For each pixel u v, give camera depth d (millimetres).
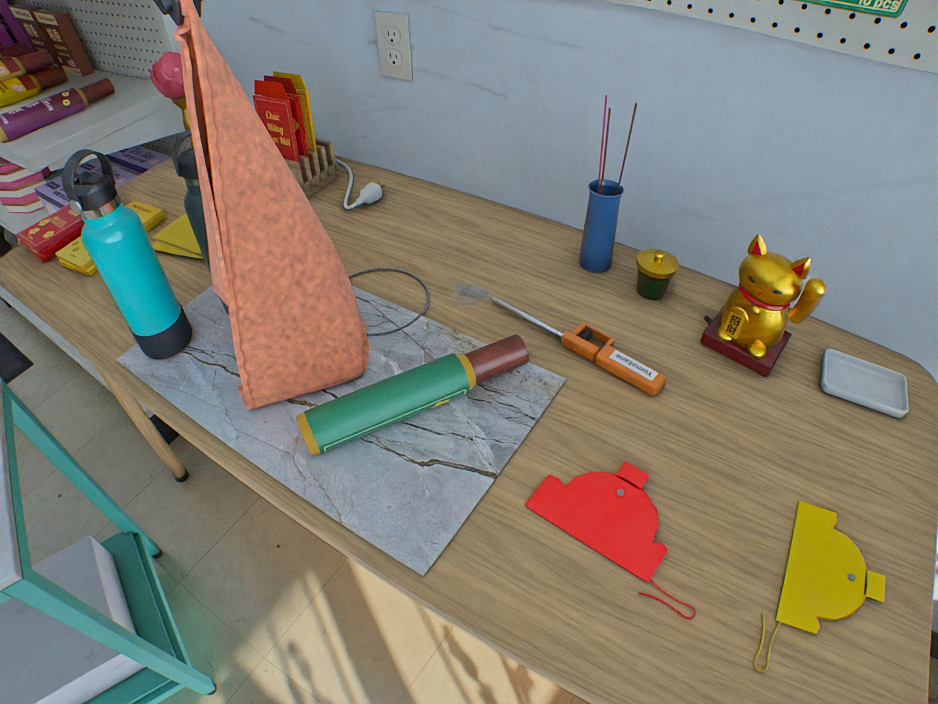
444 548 541
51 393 1668
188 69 435
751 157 688
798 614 477
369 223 922
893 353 714
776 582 504
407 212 942
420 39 838
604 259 809
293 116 907
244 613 1212
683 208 796
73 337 750
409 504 571
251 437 627
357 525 554
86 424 1582
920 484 570
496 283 811
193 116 456
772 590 499
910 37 487
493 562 531
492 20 754
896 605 478
